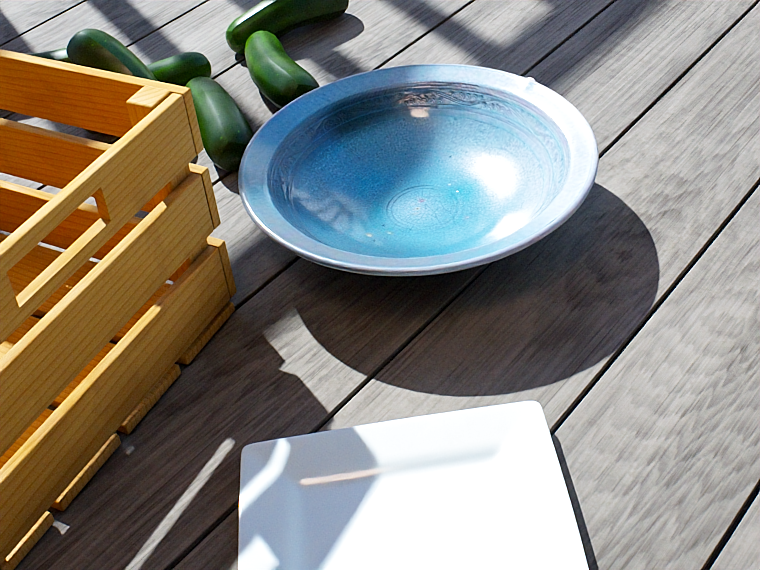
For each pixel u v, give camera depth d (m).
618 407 0.821
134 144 0.778
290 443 0.791
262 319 0.923
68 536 0.754
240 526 0.733
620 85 1.178
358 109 1.076
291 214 0.955
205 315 0.889
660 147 1.083
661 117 1.125
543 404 0.829
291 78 1.146
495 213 0.985
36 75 0.878
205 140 1.086
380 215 1.000
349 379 0.862
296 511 0.752
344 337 0.900
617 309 0.906
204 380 0.870
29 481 0.730
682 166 1.056
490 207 0.995
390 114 1.081
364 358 0.879
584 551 0.722
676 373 0.844
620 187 1.037
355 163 1.050
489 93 1.071
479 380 0.853
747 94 1.148
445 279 0.949
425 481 0.769
